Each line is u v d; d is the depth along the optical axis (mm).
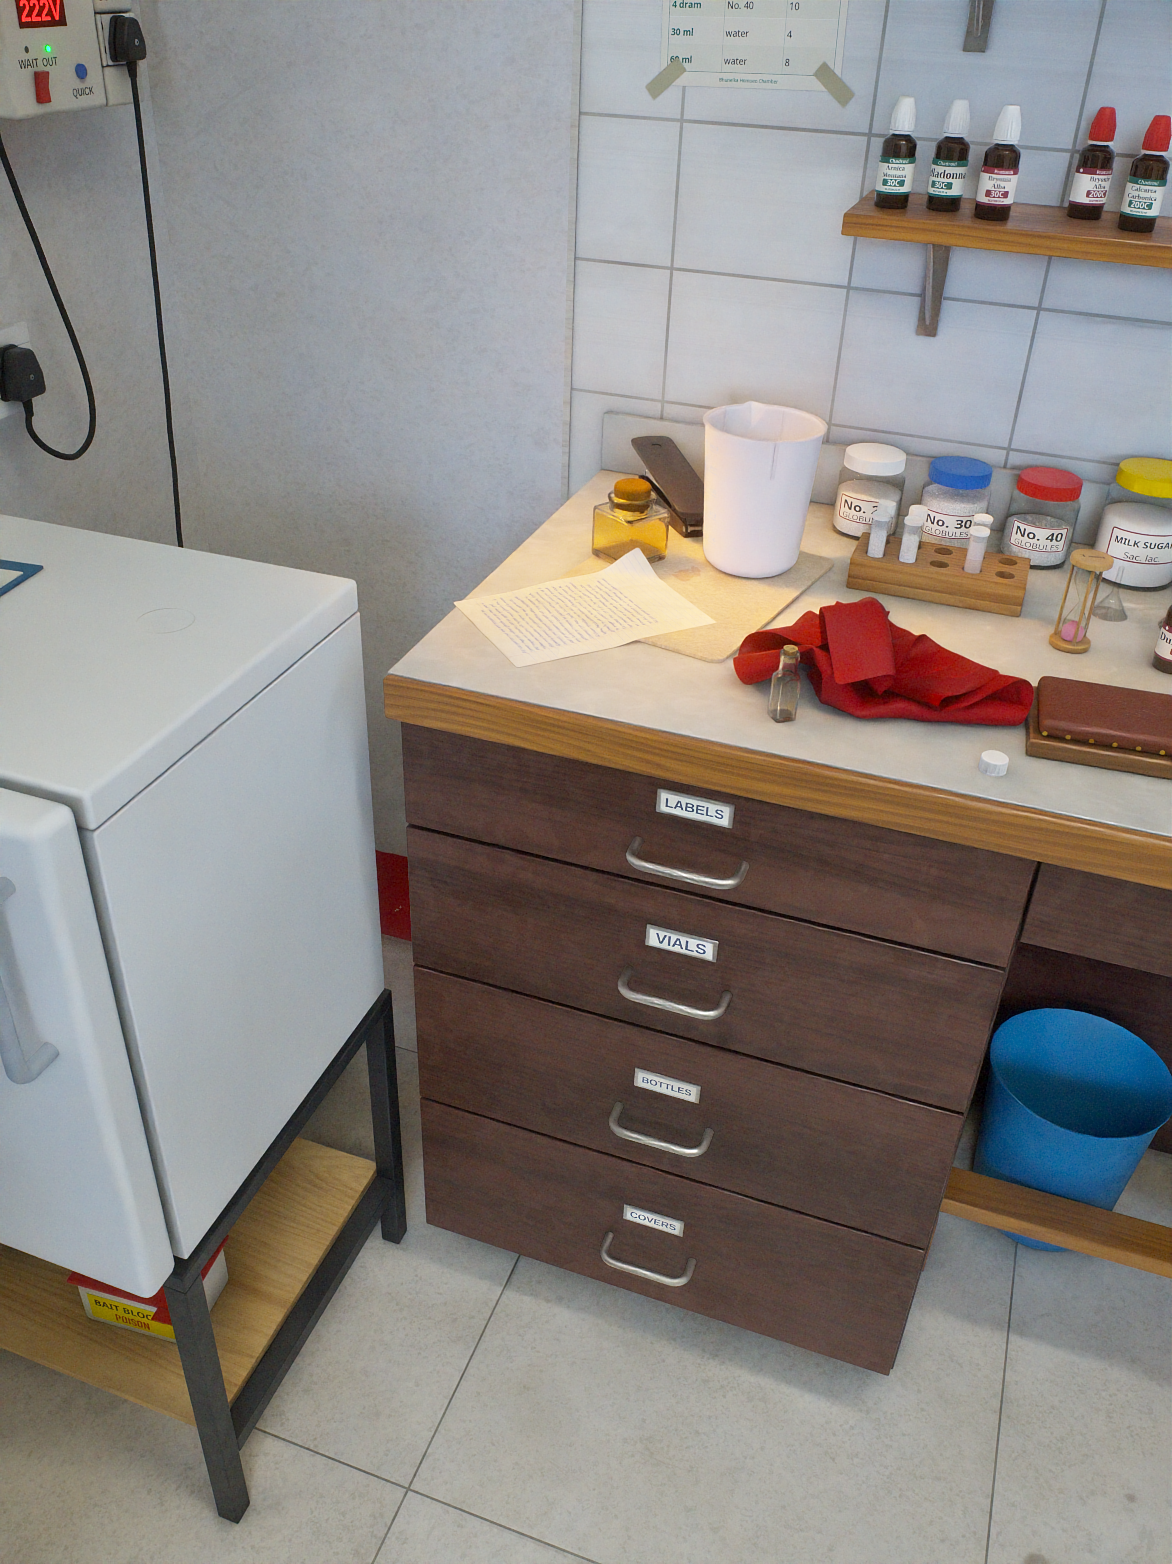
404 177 1495
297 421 1713
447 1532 1348
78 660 1005
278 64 1477
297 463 1746
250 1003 1128
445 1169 1482
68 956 871
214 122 1539
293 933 1178
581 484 1617
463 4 1375
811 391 1460
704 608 1249
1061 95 1232
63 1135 985
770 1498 1389
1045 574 1355
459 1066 1380
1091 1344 1556
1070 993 1731
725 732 1060
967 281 1345
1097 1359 1539
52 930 856
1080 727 1024
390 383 1637
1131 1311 1596
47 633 1042
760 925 1141
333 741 1172
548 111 1402
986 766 1015
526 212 1467
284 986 1184
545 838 1176
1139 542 1299
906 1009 1133
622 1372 1508
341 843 1234
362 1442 1428
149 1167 1026
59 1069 939
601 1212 1424
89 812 859
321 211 1551
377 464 1704
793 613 1255
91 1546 1324
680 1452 1429
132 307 1603
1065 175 1265
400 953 2123
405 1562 1322
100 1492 1371
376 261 1559
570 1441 1436
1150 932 1011
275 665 1045
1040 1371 1524
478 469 1656
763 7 1280
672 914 1170
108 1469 1392
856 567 1294
